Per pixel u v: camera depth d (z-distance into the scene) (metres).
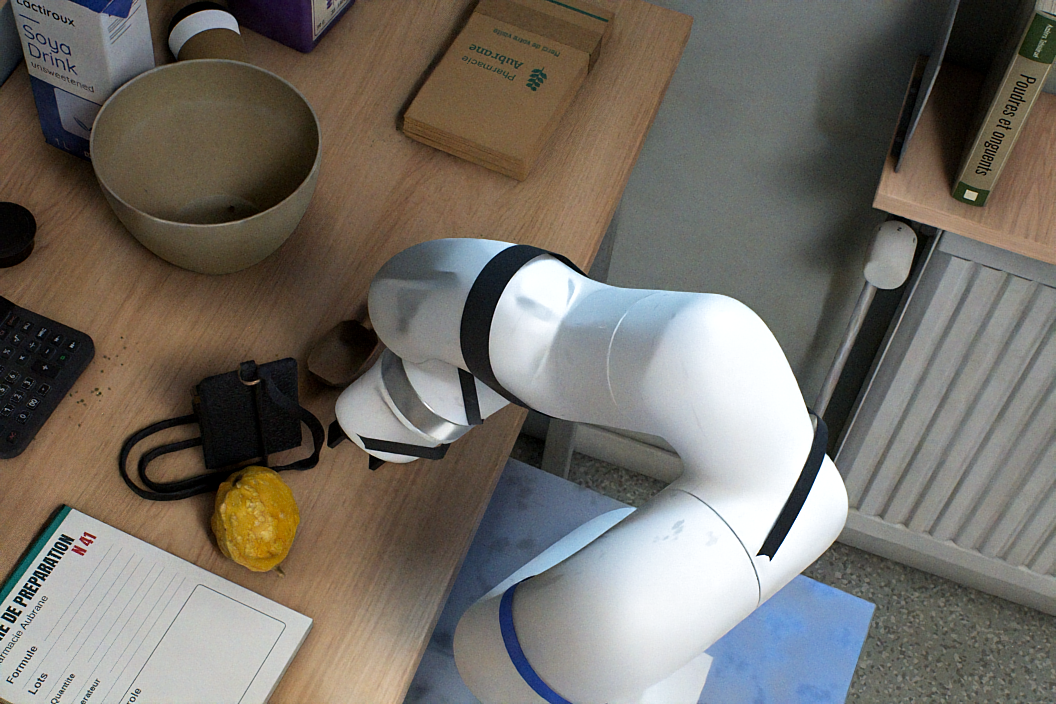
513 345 0.879
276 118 1.324
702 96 1.694
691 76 1.677
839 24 1.559
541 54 1.469
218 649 1.121
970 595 2.228
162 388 1.254
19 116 1.402
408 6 1.529
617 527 0.817
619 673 0.799
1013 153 1.485
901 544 2.057
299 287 1.324
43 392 1.226
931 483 1.937
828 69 1.608
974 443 1.853
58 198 1.354
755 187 1.773
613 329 0.840
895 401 1.836
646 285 1.969
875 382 1.840
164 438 1.228
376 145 1.422
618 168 1.434
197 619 1.132
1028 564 2.006
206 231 1.203
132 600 1.136
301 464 1.222
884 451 1.924
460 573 1.299
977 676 2.157
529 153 1.398
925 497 1.962
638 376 0.815
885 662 2.156
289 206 1.228
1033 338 1.679
